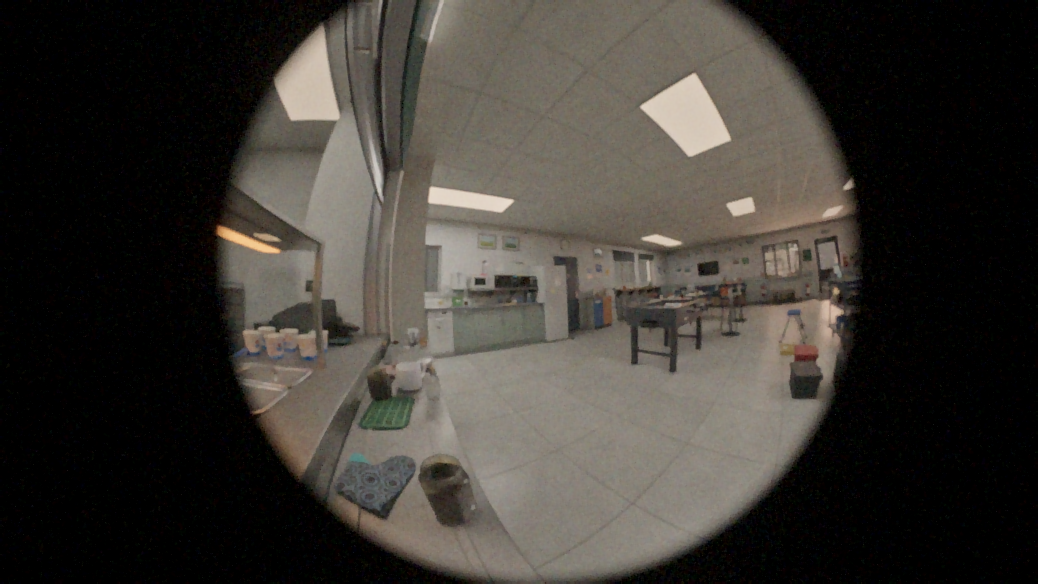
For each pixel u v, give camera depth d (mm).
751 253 6007
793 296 4347
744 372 1646
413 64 614
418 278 1939
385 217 1226
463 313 3655
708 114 1351
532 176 2751
